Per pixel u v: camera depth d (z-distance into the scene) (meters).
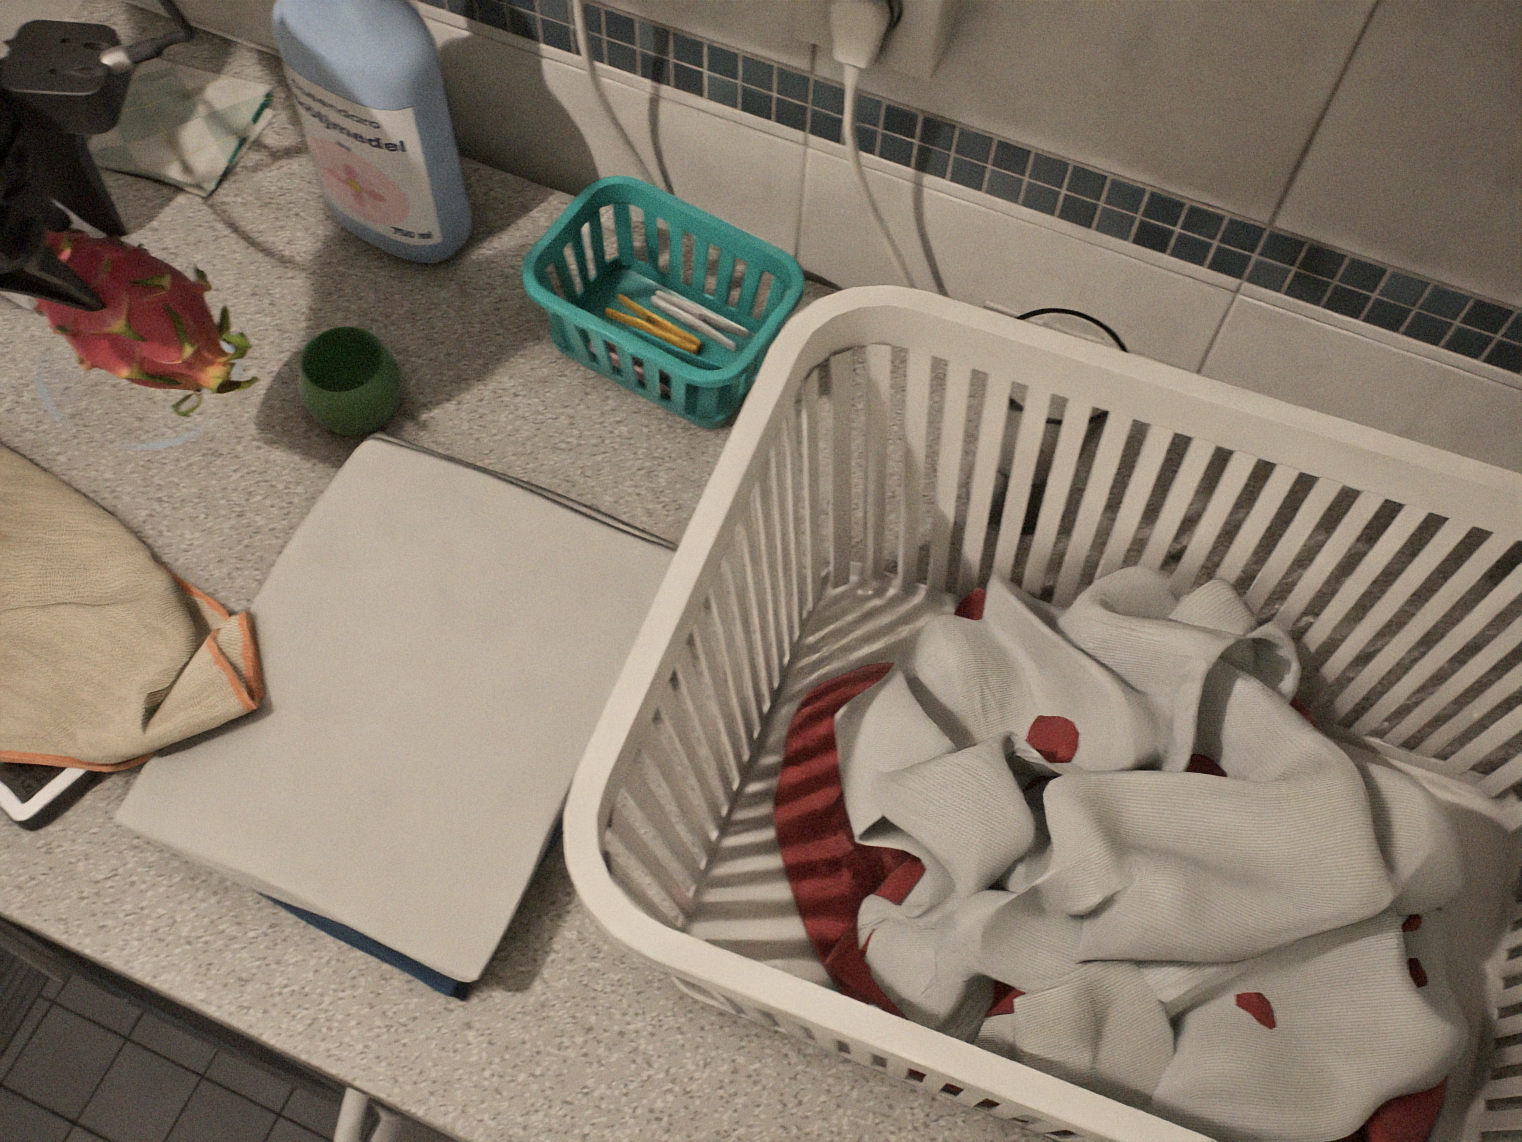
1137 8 0.833
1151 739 0.805
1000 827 0.771
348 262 1.093
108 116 0.712
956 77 0.926
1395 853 0.778
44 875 0.882
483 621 0.907
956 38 0.902
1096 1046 0.751
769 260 1.004
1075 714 0.840
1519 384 0.940
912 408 0.838
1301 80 0.827
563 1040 0.842
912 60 0.874
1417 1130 0.785
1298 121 0.850
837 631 0.958
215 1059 1.709
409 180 1.013
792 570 0.894
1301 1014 0.787
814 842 0.879
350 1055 0.837
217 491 1.003
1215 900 0.735
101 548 0.966
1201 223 0.940
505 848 0.845
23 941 1.375
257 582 0.972
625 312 1.072
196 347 0.858
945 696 0.860
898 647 0.953
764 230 1.121
